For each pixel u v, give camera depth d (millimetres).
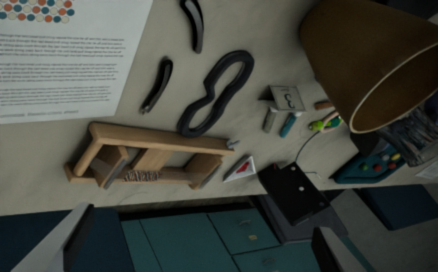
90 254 887
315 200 897
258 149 849
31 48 437
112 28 461
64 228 147
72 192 677
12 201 627
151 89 568
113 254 931
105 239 940
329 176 1157
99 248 913
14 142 534
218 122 706
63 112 527
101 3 432
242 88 660
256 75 649
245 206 3124
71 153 600
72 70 482
